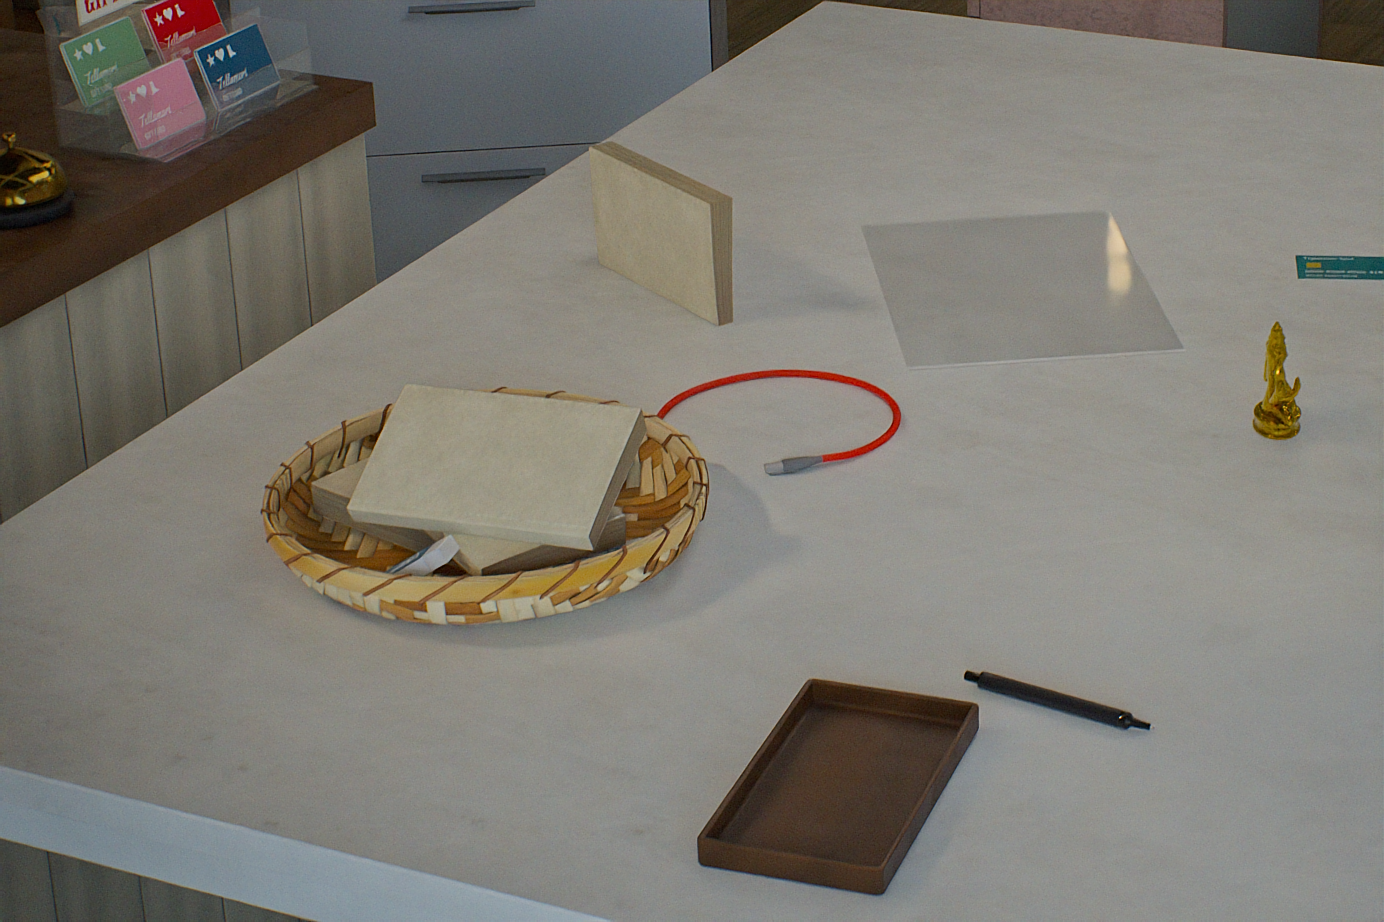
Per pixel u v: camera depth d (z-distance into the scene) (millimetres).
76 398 2342
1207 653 1920
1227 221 2619
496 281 2514
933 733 1826
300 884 1756
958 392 2296
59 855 2408
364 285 2682
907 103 2921
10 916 2363
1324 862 1699
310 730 1847
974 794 1769
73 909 2435
